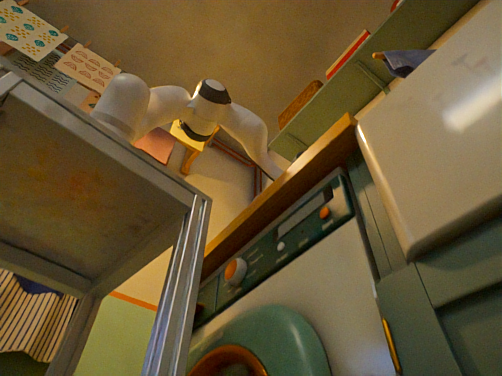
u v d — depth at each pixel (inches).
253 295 25.17
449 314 13.10
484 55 16.35
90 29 77.58
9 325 41.19
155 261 59.21
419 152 16.75
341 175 22.99
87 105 58.14
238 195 85.25
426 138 16.80
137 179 22.60
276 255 24.64
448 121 16.18
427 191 15.34
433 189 15.13
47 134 20.51
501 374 11.28
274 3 72.79
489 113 14.65
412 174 16.48
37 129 20.31
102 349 46.25
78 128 20.82
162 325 18.25
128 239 29.03
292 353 16.61
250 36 77.28
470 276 12.82
